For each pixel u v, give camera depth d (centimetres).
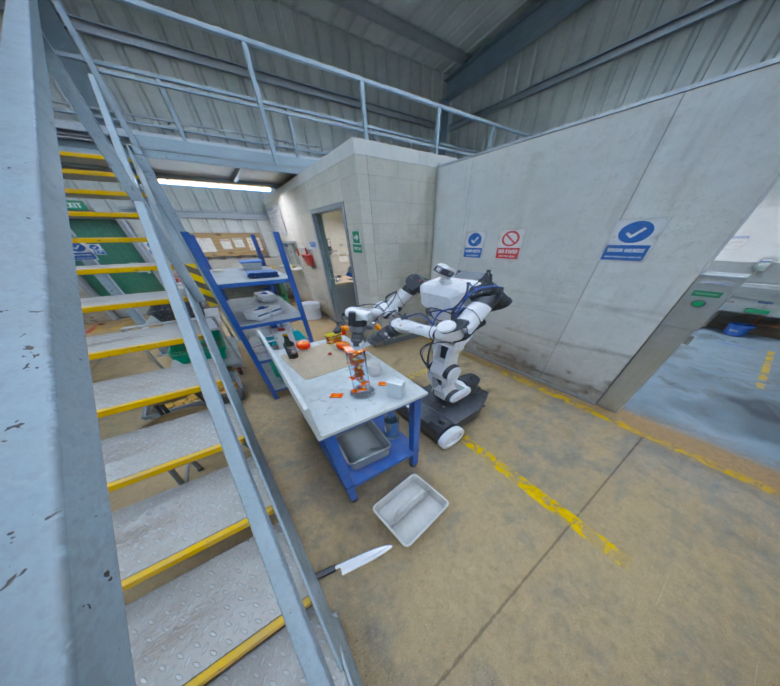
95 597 13.4
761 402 191.7
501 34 384.4
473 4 349.0
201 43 315.0
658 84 303.0
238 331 157.8
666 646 79.0
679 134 110.1
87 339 107.8
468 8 354.3
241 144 384.2
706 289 122.5
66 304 23.0
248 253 458.7
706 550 102.8
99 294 393.5
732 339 306.0
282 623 65.7
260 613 67.5
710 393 203.4
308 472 139.5
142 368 255.5
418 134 514.9
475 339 265.3
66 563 12.9
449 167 206.1
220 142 369.6
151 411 175.5
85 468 16.6
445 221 232.4
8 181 28.1
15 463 14.5
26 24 62.7
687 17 270.5
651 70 303.8
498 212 189.0
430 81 475.2
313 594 70.3
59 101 278.6
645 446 153.6
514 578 95.2
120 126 313.7
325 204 245.4
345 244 548.8
